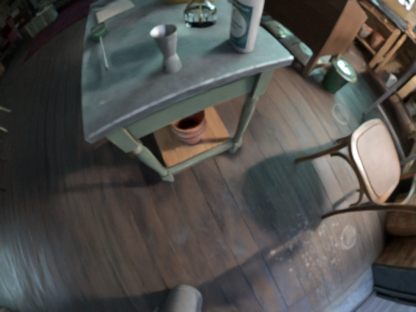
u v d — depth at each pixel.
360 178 0.570
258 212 0.978
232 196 1.020
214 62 0.331
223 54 0.339
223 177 1.045
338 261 0.842
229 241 0.928
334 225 0.929
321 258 0.863
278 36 1.467
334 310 0.698
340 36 0.849
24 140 1.148
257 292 0.818
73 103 1.248
